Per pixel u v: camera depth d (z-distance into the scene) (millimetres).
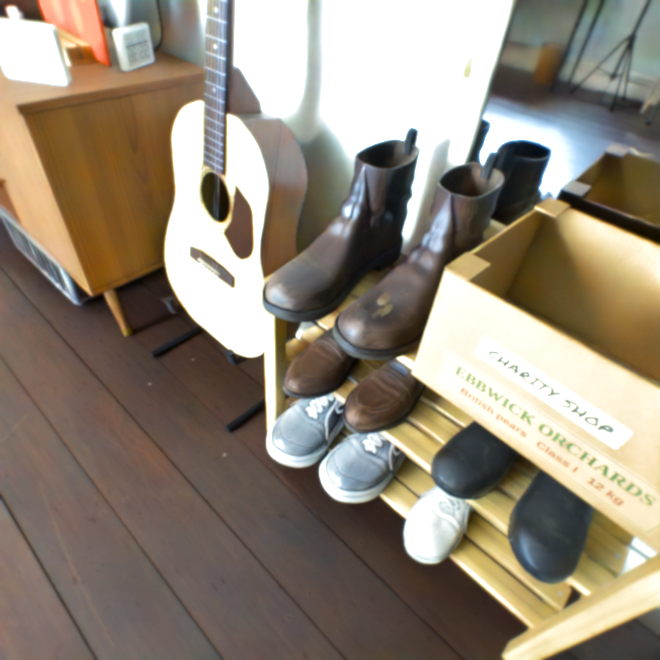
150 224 1036
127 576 799
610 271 582
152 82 872
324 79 796
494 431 520
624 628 803
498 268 592
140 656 718
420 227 808
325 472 811
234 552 843
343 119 810
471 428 667
